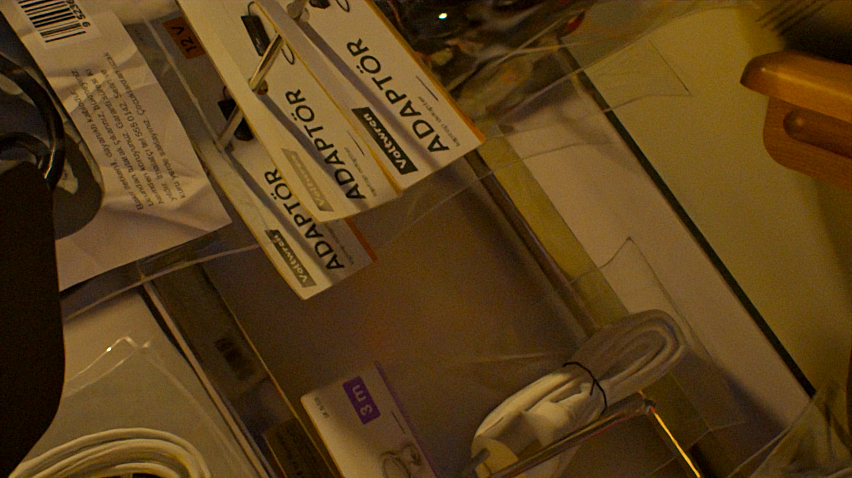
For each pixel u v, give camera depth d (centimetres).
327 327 54.6
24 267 7.8
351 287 56.3
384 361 55.2
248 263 54.2
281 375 52.2
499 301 60.4
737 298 69.4
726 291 69.2
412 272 58.6
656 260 67.6
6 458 7.5
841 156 53.7
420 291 58.2
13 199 7.5
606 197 68.2
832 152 54.0
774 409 66.3
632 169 70.5
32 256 7.9
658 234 68.8
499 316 59.9
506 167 62.4
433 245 60.1
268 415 48.5
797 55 52.1
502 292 60.8
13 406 7.6
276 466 47.6
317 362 53.4
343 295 55.9
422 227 60.3
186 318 48.9
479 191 63.5
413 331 56.8
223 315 49.8
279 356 52.6
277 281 54.5
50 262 8.3
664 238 68.9
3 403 7.5
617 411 32.4
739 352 67.2
